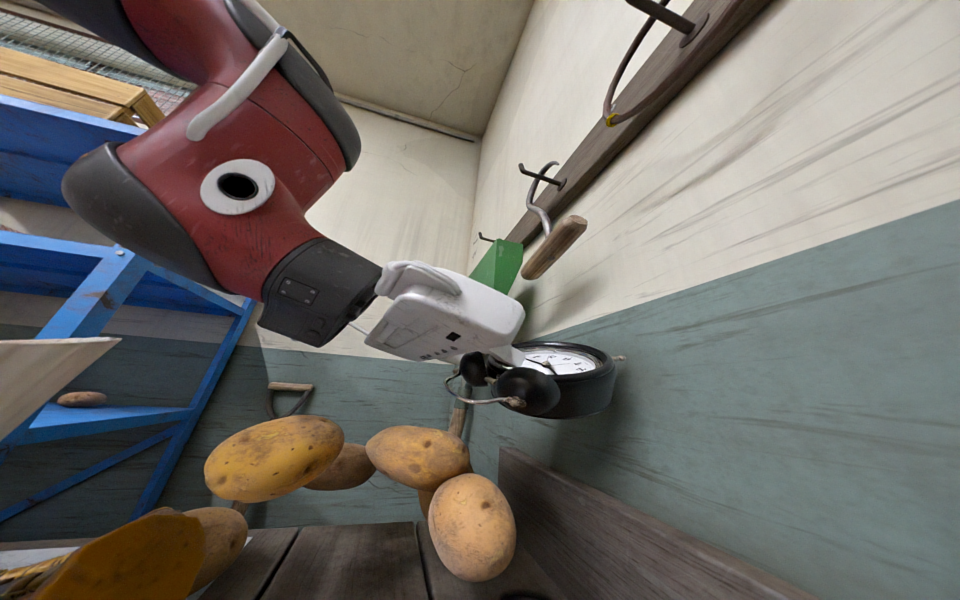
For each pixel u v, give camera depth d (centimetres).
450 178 130.1
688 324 20.3
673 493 18.8
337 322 18.8
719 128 21.3
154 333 73.4
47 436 37.8
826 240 14.3
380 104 136.5
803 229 15.3
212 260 15.1
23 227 74.7
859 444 12.0
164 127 14.0
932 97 12.1
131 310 74.0
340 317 18.3
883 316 12.1
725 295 18.3
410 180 122.3
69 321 38.0
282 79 15.2
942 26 12.3
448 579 24.0
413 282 13.9
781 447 14.3
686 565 15.0
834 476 12.5
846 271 13.4
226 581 22.0
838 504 12.2
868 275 12.8
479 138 149.3
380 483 74.1
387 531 31.3
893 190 12.6
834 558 12.0
